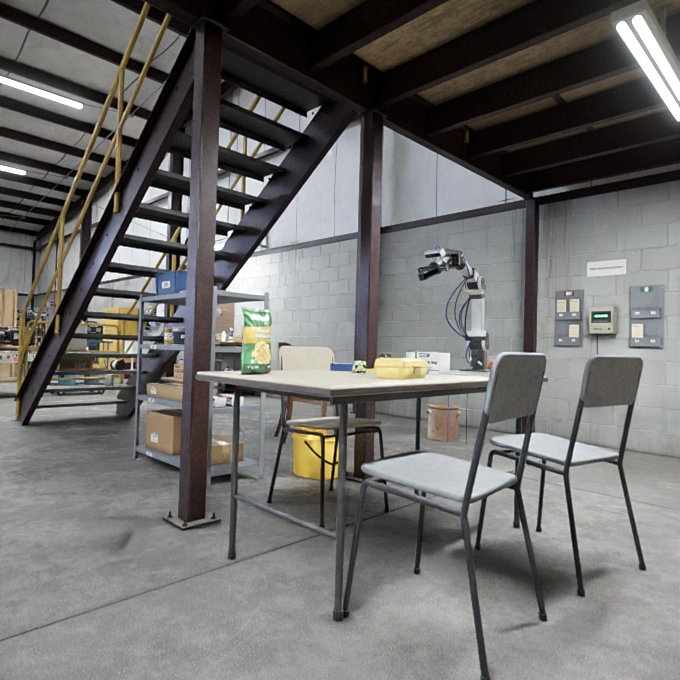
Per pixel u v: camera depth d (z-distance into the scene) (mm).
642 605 1726
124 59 3471
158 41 3120
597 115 3570
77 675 1280
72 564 1912
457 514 1377
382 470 1575
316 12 2813
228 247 4324
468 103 3617
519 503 1648
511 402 1449
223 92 9670
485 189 5833
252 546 2133
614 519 2624
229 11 2513
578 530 2444
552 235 5103
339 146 7597
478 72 3369
